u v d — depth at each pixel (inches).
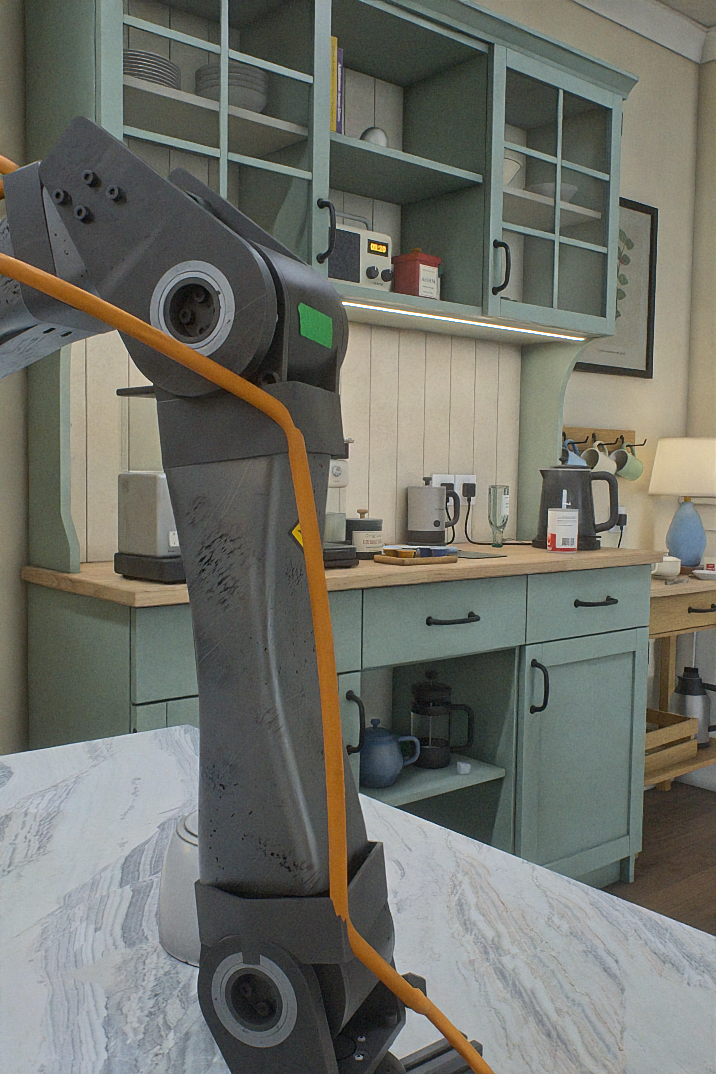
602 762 101.37
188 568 15.77
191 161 86.42
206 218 14.75
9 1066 22.75
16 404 79.07
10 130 77.47
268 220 86.29
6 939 28.82
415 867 34.48
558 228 99.69
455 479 109.19
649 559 102.14
